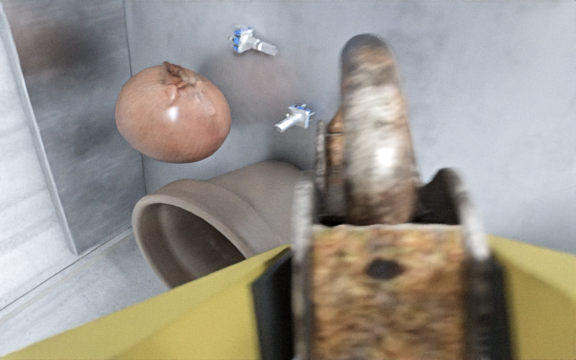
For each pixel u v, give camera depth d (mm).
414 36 206
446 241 59
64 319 368
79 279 405
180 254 295
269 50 250
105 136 356
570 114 184
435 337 60
